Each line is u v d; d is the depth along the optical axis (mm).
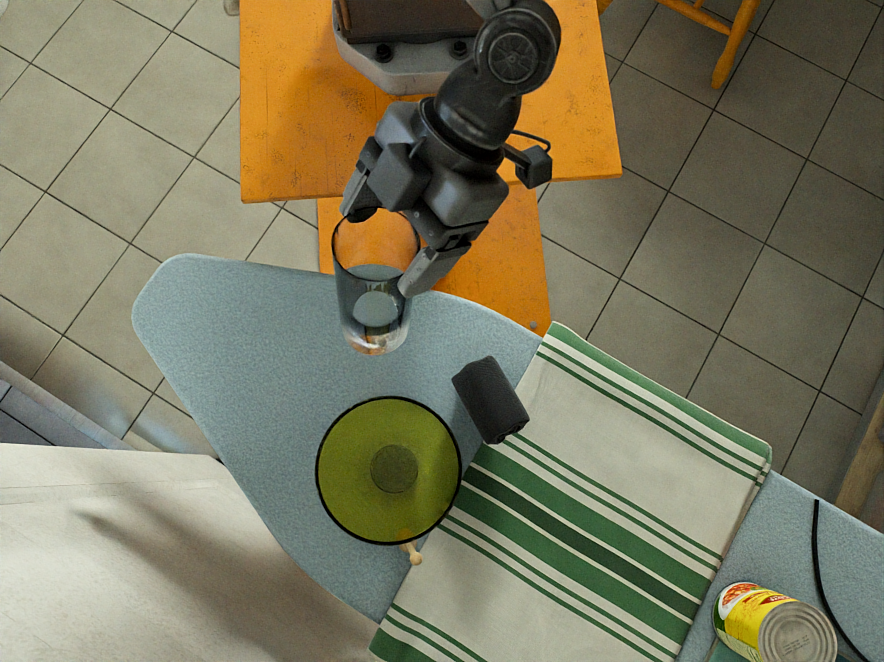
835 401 1609
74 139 1740
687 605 672
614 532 688
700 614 673
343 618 966
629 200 1719
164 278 745
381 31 748
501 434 662
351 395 719
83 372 1604
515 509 692
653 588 676
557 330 740
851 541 691
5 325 1628
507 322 739
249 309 738
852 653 666
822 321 1653
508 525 688
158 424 1579
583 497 695
